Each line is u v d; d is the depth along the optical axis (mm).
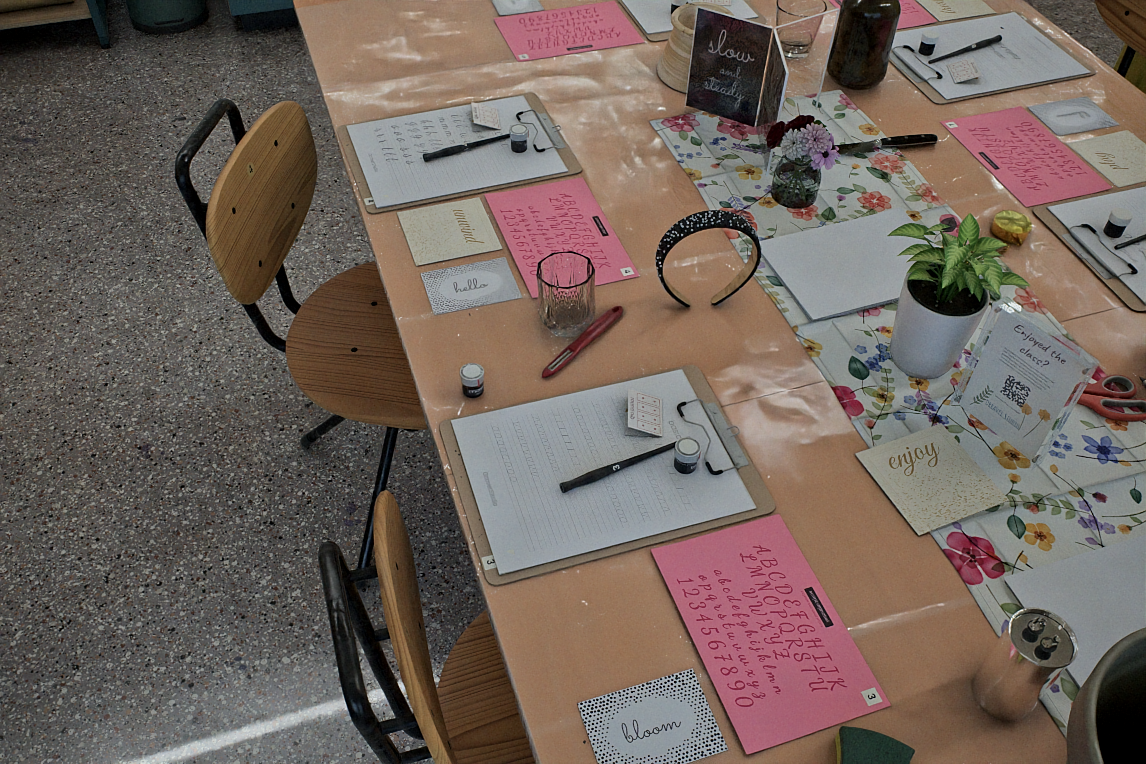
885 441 1249
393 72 1800
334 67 1806
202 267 2578
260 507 2085
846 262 1465
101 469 2140
